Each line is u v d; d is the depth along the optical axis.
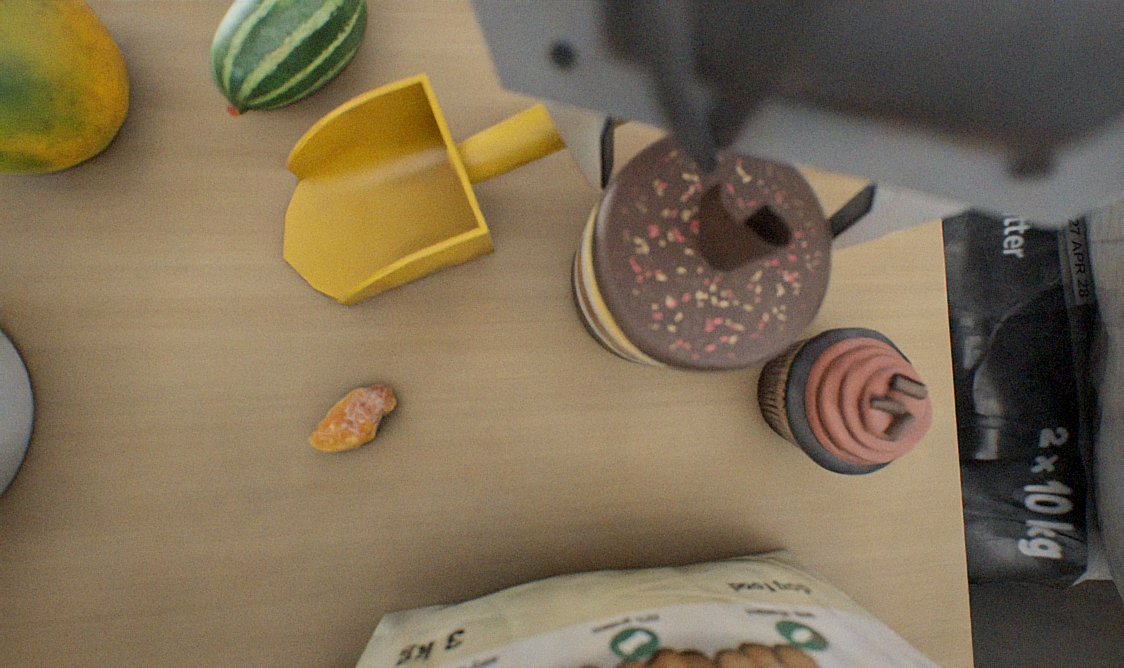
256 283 0.195
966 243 0.394
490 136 0.166
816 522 0.225
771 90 0.059
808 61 0.054
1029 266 0.380
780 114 0.085
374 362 0.200
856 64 0.052
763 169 0.148
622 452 0.213
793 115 0.084
